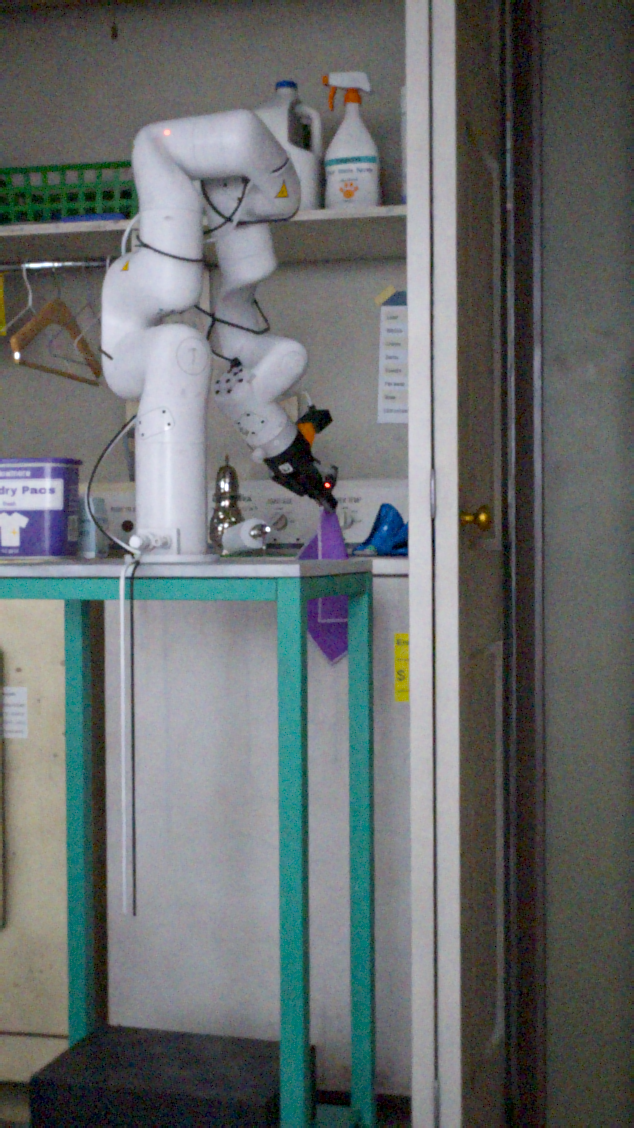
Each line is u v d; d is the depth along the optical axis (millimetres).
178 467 1870
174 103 3163
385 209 2665
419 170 1758
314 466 2227
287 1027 1703
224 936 2370
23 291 3238
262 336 2164
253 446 2190
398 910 2313
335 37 3092
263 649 2349
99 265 2792
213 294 3153
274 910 2353
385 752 2313
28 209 2950
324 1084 2341
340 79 2727
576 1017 2058
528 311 2041
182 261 1874
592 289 2037
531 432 2043
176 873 2384
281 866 1701
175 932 2386
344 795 2327
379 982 2321
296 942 1698
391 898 2315
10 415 3249
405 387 3074
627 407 2030
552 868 2061
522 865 2059
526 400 2045
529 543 2047
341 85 2727
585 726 2049
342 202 2711
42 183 2939
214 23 3143
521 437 2049
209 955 2375
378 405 3085
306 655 1712
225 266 2079
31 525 2422
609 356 2034
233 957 2367
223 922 2370
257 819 2356
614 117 2027
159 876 2390
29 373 3239
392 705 2309
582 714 2049
